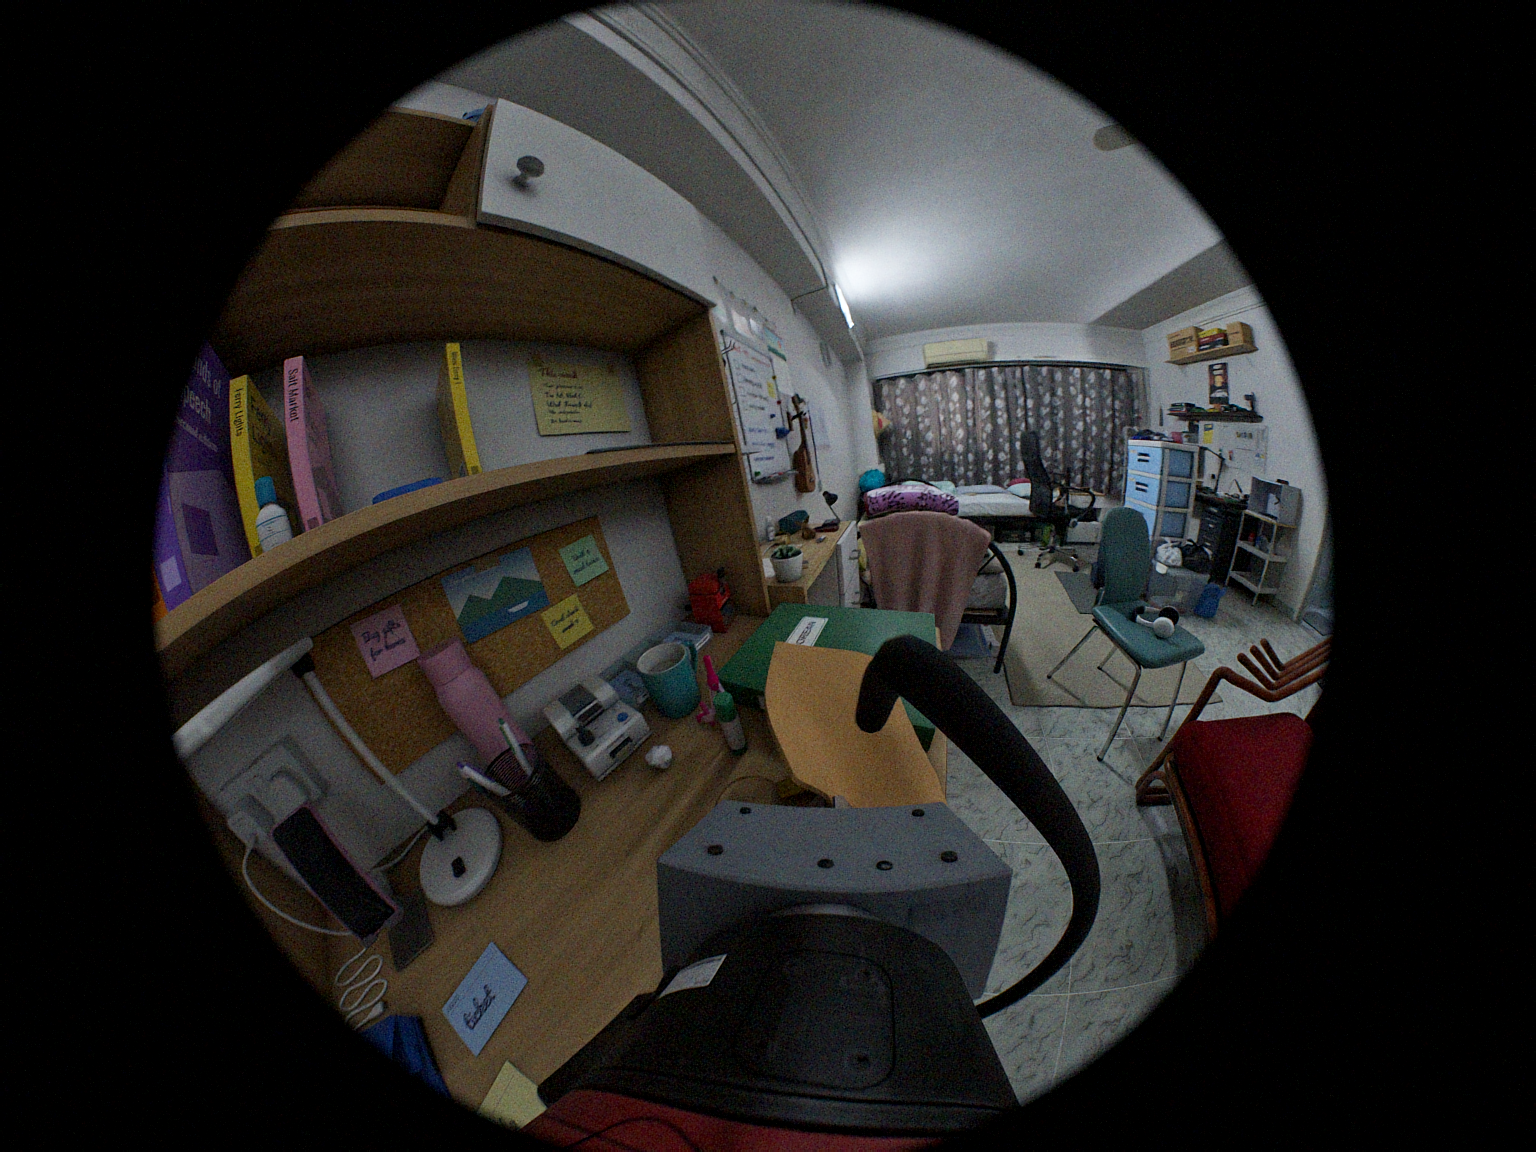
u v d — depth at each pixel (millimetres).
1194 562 571
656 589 672
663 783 306
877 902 54
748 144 417
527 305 254
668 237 287
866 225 967
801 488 1427
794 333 1493
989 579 1048
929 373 2784
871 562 1227
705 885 69
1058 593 1446
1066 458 2236
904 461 3388
